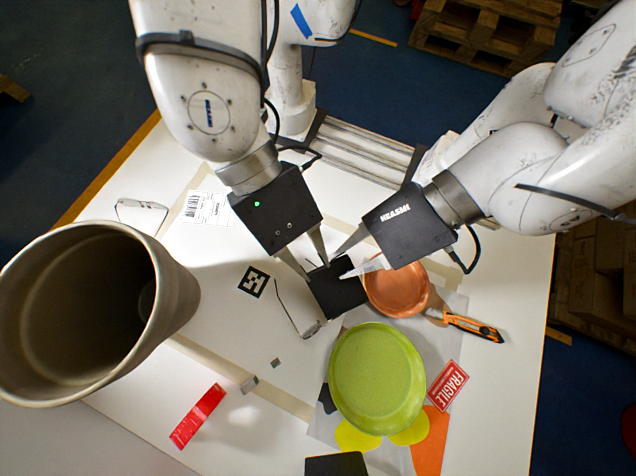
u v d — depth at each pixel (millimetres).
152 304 469
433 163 488
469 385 443
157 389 432
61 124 1539
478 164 217
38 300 325
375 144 621
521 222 187
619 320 968
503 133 211
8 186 1385
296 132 578
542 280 510
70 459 328
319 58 1781
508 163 195
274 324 472
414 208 264
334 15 320
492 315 485
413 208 265
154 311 278
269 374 443
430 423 421
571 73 165
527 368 454
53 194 1374
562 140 185
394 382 436
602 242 1051
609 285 1015
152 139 614
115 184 569
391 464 401
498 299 496
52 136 1507
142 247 391
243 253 519
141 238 308
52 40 1795
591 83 153
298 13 346
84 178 1411
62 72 1689
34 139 1497
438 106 1645
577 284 1076
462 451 410
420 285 490
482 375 449
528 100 308
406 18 1953
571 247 1171
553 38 1502
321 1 335
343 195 570
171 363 447
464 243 535
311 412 425
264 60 183
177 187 569
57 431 355
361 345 456
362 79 1717
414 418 398
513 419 427
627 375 1117
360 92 1675
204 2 116
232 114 147
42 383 277
